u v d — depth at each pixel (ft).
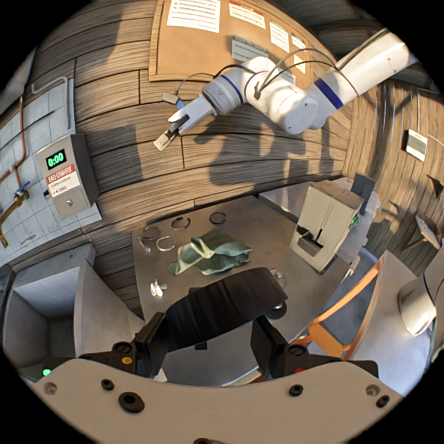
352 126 3.533
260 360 0.199
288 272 1.193
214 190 2.225
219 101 0.858
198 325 0.184
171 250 1.428
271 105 0.682
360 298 2.982
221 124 1.704
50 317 0.968
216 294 0.209
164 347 0.226
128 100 0.999
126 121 1.129
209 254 1.283
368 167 3.629
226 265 1.200
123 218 1.686
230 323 0.177
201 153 1.809
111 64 0.603
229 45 0.966
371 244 4.205
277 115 0.697
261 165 2.429
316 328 2.328
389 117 1.833
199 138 1.680
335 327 2.518
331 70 0.469
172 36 0.653
